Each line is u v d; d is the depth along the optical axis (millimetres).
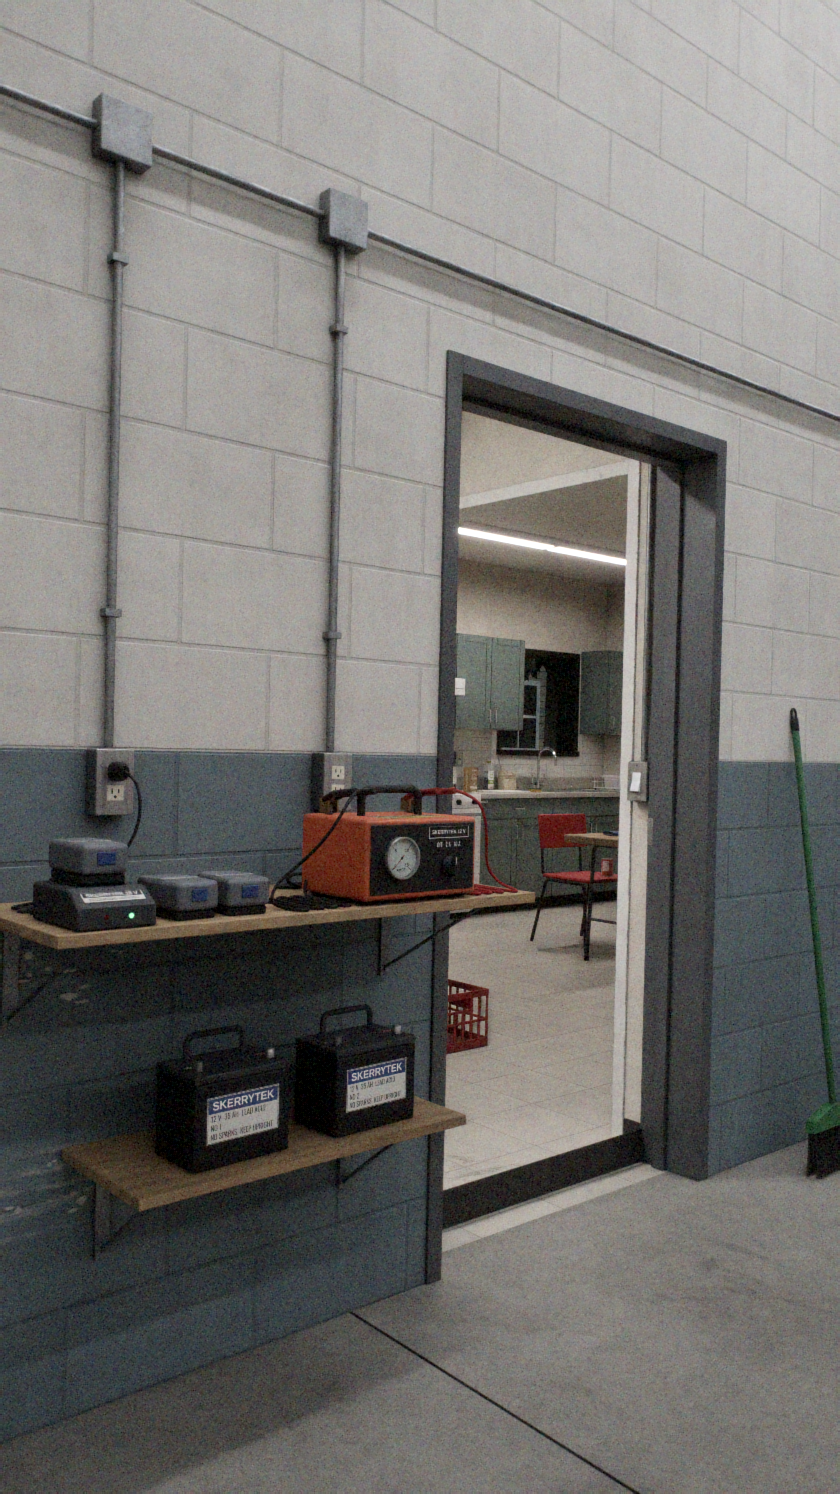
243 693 2304
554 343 2869
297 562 2382
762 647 3499
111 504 2090
